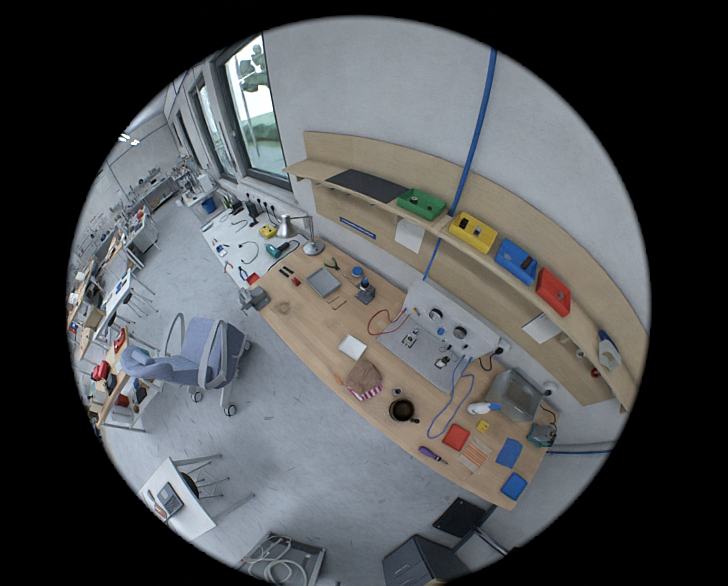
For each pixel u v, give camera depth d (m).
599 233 0.273
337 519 1.131
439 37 0.159
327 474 1.390
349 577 0.663
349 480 1.362
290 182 1.384
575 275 0.414
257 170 1.647
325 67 0.424
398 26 0.165
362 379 0.958
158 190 4.264
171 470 0.695
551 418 0.780
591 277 0.359
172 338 2.036
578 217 0.314
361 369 1.002
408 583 0.370
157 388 0.848
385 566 0.672
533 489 0.797
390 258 1.188
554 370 0.696
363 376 0.967
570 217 0.339
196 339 1.552
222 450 1.416
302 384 1.833
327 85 0.510
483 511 0.998
